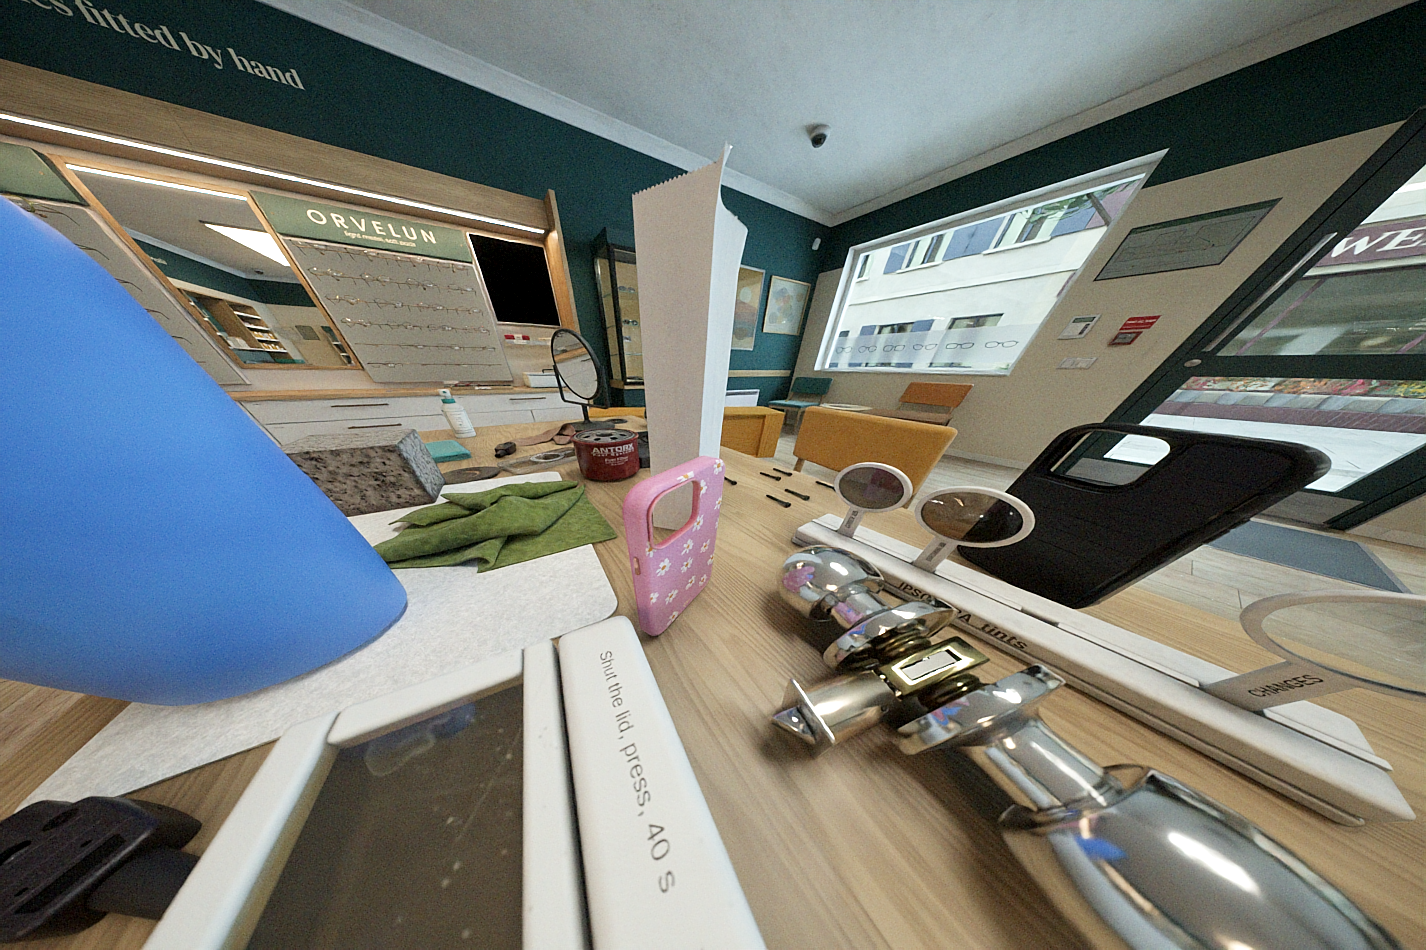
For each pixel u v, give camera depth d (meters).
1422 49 1.103
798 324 3.382
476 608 0.204
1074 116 1.663
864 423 0.714
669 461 0.262
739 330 3.033
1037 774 0.095
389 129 1.423
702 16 1.218
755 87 1.525
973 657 0.131
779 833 0.109
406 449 0.324
